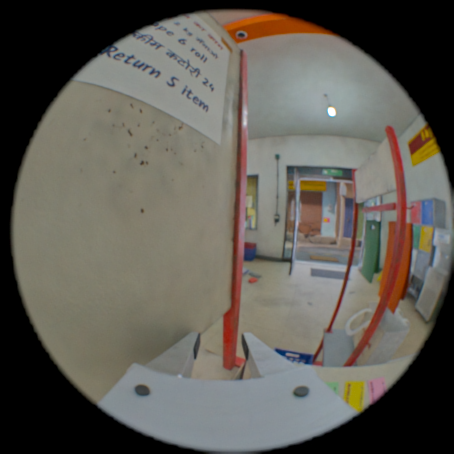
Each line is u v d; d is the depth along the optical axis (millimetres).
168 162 95
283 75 1300
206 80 106
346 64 619
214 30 75
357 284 2049
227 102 148
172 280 109
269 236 3752
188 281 125
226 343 223
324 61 760
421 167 951
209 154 135
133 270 78
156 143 82
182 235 116
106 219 61
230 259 194
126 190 70
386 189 274
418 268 987
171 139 92
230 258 194
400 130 1189
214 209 153
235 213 195
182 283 119
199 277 139
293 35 482
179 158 103
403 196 190
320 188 6686
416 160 1052
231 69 141
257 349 93
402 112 725
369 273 461
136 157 72
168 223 103
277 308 1688
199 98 105
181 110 92
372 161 342
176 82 77
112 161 58
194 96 99
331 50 503
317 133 2831
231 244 193
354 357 247
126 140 62
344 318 1263
